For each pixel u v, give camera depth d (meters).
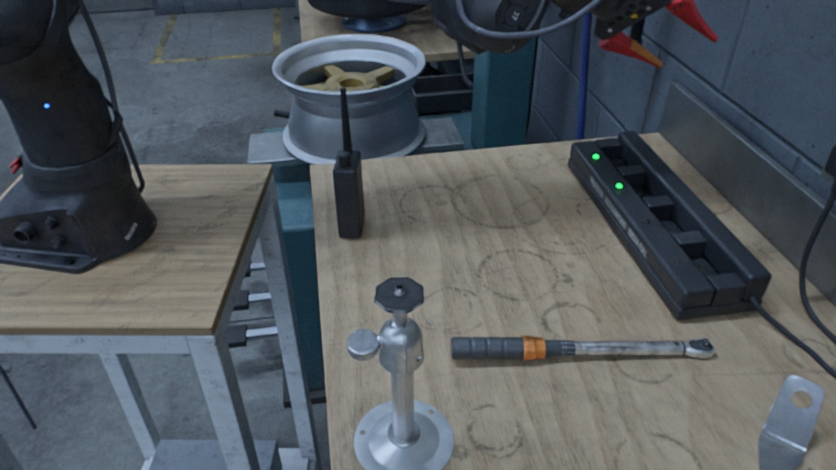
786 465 0.627
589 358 0.745
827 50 0.816
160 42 4.174
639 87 1.298
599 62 1.467
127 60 3.935
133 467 1.666
